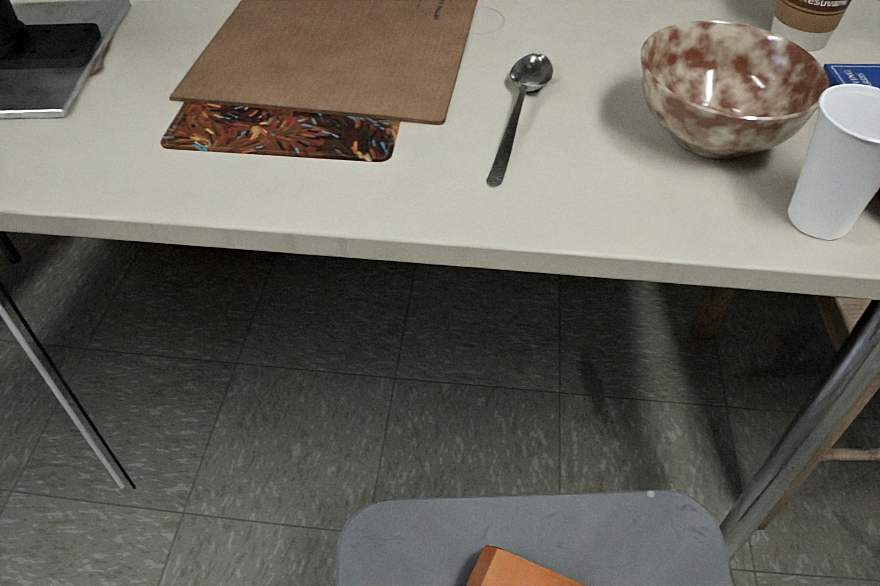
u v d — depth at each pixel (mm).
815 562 1115
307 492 1197
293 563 1116
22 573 1098
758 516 900
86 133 626
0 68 681
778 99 614
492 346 1403
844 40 741
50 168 594
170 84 678
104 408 1304
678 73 639
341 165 595
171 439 1262
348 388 1337
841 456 1011
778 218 554
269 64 691
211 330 1427
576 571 656
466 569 657
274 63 692
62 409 1301
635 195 571
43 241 1596
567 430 1278
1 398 1316
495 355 1388
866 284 519
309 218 552
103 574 1100
